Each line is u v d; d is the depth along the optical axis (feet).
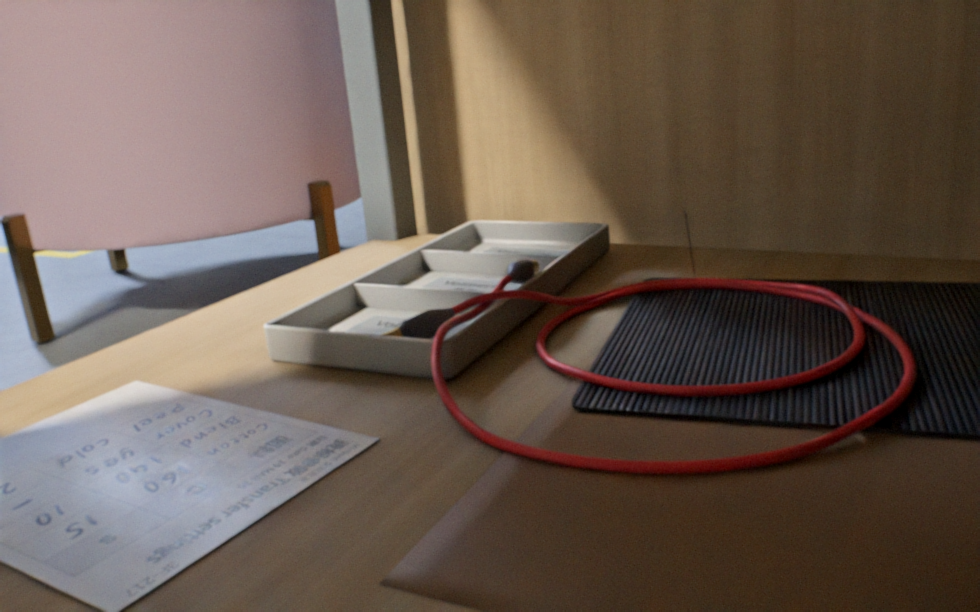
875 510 0.870
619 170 2.107
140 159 4.609
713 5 1.886
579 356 1.347
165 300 5.758
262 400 1.280
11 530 0.969
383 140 2.155
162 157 4.629
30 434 1.222
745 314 1.444
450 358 1.284
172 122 4.588
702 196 2.027
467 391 1.250
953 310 1.382
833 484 0.924
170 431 1.193
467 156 2.302
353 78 2.140
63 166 4.632
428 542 0.881
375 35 2.085
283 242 7.206
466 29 2.190
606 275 1.769
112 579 0.861
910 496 0.889
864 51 1.771
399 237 2.236
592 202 2.168
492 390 1.246
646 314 1.486
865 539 0.824
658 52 1.975
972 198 1.758
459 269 1.831
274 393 1.302
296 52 4.907
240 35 4.630
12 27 4.389
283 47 4.828
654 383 1.201
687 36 1.933
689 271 1.748
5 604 0.839
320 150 5.189
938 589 0.746
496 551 0.855
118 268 6.601
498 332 1.428
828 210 1.900
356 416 1.197
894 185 1.821
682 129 2.002
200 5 4.473
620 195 2.126
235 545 0.907
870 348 1.258
